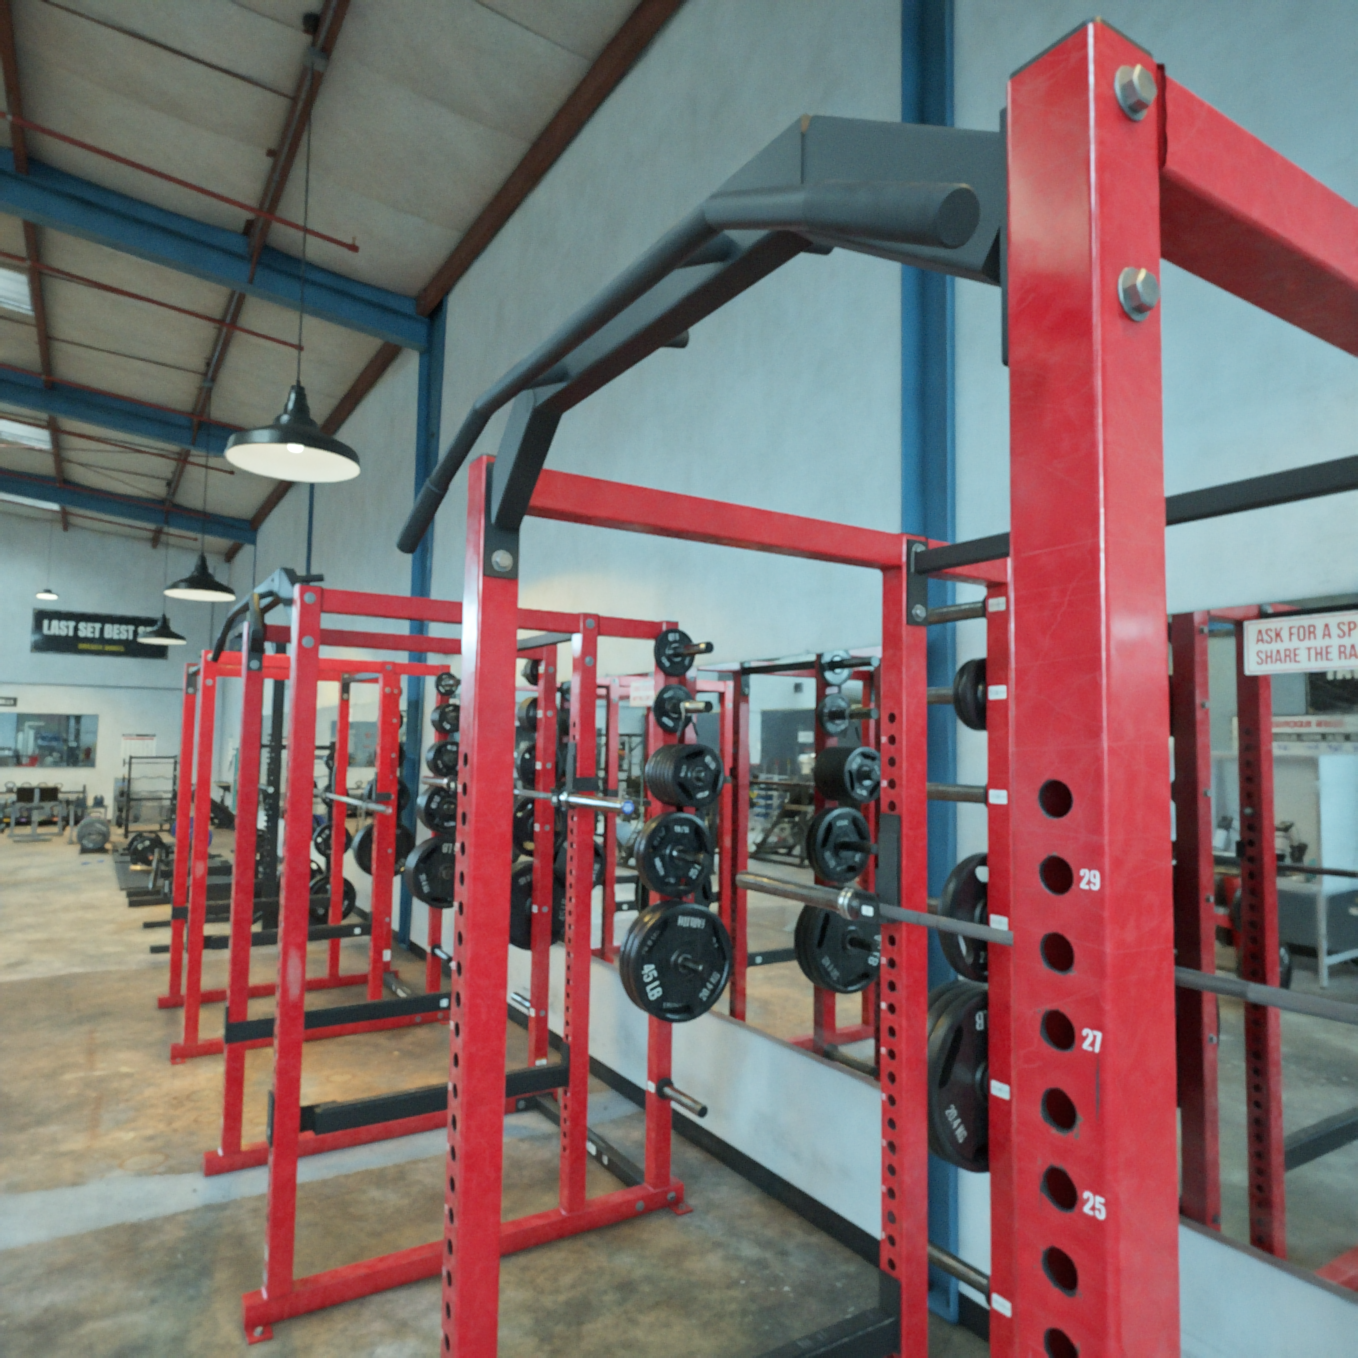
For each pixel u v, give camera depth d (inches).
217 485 589.53
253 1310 112.15
